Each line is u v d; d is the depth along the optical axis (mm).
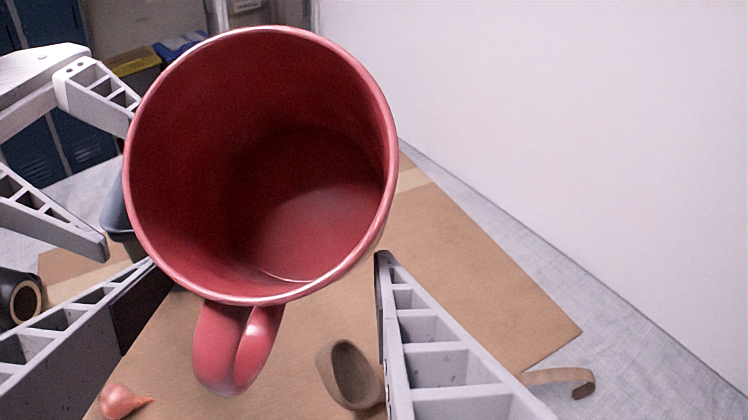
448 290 612
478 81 683
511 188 715
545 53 564
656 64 443
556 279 633
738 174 404
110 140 2113
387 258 140
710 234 457
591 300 603
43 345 84
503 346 544
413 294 116
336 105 180
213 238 185
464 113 735
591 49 506
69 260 623
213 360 130
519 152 673
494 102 674
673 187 483
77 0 1639
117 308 108
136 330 117
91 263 622
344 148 219
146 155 135
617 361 524
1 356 79
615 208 567
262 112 194
